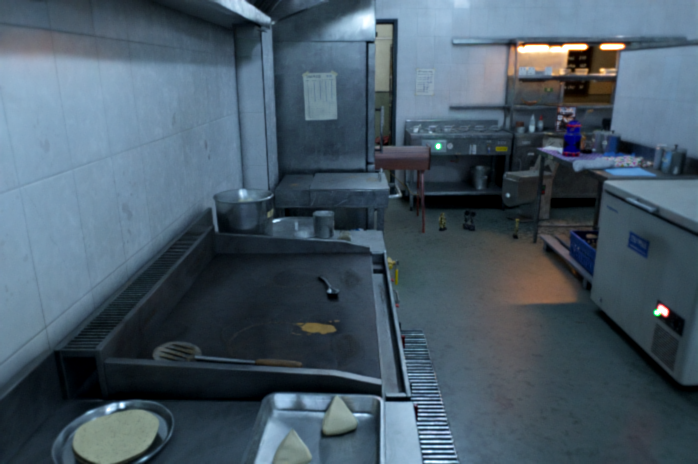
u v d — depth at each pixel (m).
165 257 1.634
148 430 0.970
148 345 1.307
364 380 1.096
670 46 3.700
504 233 5.096
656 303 2.682
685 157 3.380
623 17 5.933
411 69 6.128
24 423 0.959
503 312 3.423
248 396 1.109
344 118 3.481
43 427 1.005
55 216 1.136
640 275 2.831
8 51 0.984
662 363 2.631
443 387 2.614
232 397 1.110
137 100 1.568
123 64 1.474
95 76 1.314
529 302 3.568
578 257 3.990
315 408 1.043
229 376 1.096
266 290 1.632
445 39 6.029
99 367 1.092
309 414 1.036
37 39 1.074
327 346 1.294
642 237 2.809
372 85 3.418
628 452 2.158
